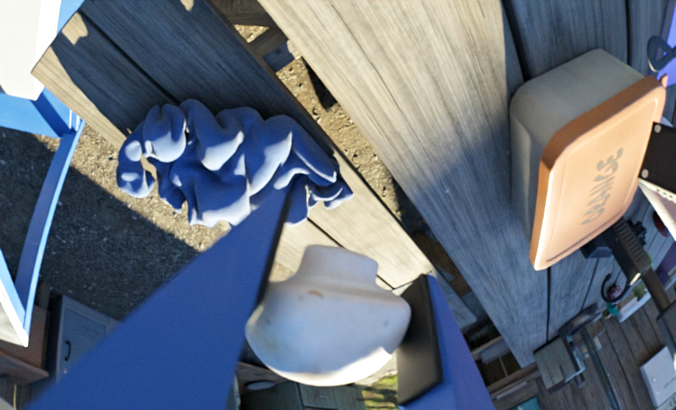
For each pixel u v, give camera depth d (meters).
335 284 0.074
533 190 0.252
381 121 0.237
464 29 0.202
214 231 1.410
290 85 1.066
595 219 0.271
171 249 1.432
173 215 1.306
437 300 0.082
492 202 0.329
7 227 1.148
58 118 0.711
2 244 1.201
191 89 0.537
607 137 0.193
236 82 0.548
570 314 0.846
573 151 0.189
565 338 0.954
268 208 0.075
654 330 2.073
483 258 0.403
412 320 0.082
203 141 0.487
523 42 0.217
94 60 0.461
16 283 0.458
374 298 0.070
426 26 0.197
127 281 1.524
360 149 1.288
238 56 0.520
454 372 0.063
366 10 0.184
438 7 0.190
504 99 0.246
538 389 2.265
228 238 0.062
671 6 0.201
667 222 0.228
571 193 0.225
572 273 0.570
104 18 0.425
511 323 0.658
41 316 1.273
